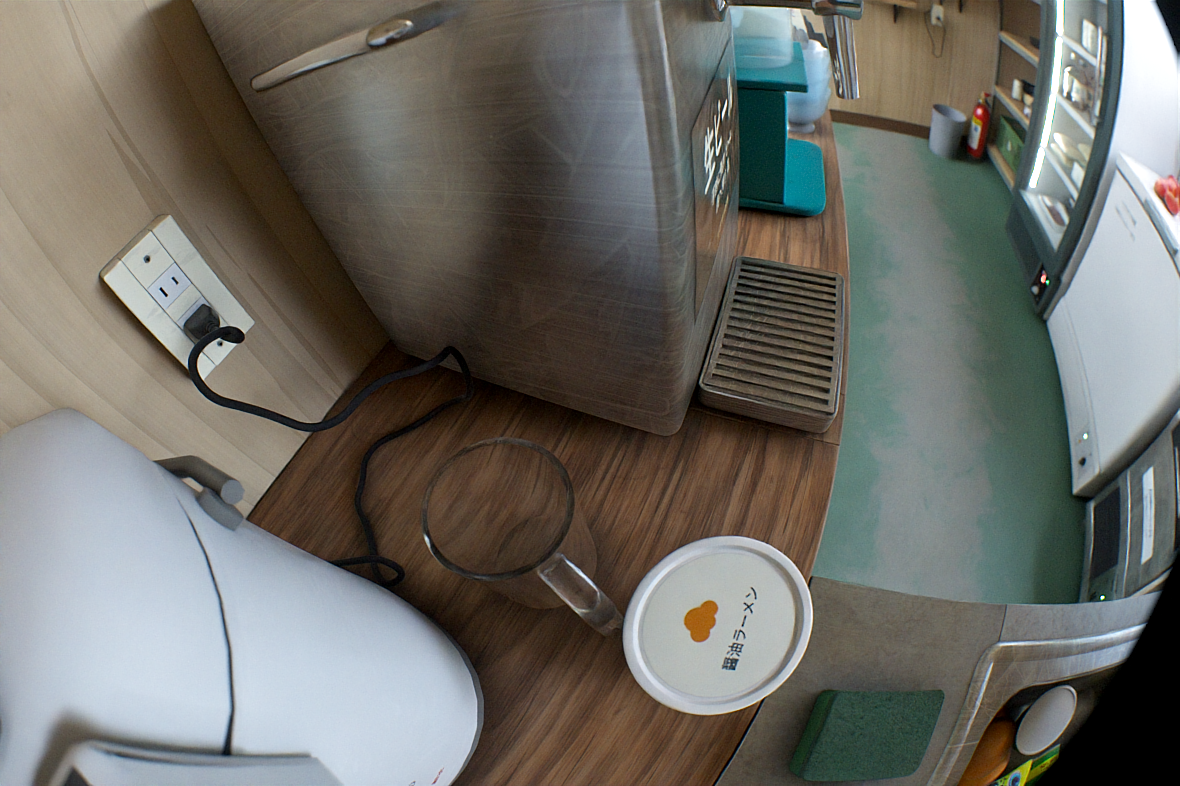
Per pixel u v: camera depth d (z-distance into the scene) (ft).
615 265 0.724
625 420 1.087
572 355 0.993
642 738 0.596
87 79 0.697
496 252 0.865
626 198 0.614
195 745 0.187
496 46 0.533
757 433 1.035
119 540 0.266
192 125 0.978
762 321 1.141
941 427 2.863
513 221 0.776
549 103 0.563
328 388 1.557
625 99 0.502
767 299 1.286
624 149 0.557
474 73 0.584
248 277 1.229
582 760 0.592
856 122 6.758
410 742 0.442
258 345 1.295
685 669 0.478
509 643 0.850
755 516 0.886
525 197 0.718
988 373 2.874
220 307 1.050
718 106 0.778
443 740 0.523
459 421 1.369
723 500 0.946
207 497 0.484
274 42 0.718
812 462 0.917
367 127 0.782
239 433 1.272
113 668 0.169
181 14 0.841
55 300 0.754
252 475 1.326
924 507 2.483
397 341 1.496
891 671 0.460
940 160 5.337
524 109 0.591
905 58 5.150
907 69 5.266
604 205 0.645
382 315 1.399
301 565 0.596
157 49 0.825
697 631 0.517
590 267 0.759
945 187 4.881
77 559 0.224
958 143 4.984
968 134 5.071
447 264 0.986
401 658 0.564
